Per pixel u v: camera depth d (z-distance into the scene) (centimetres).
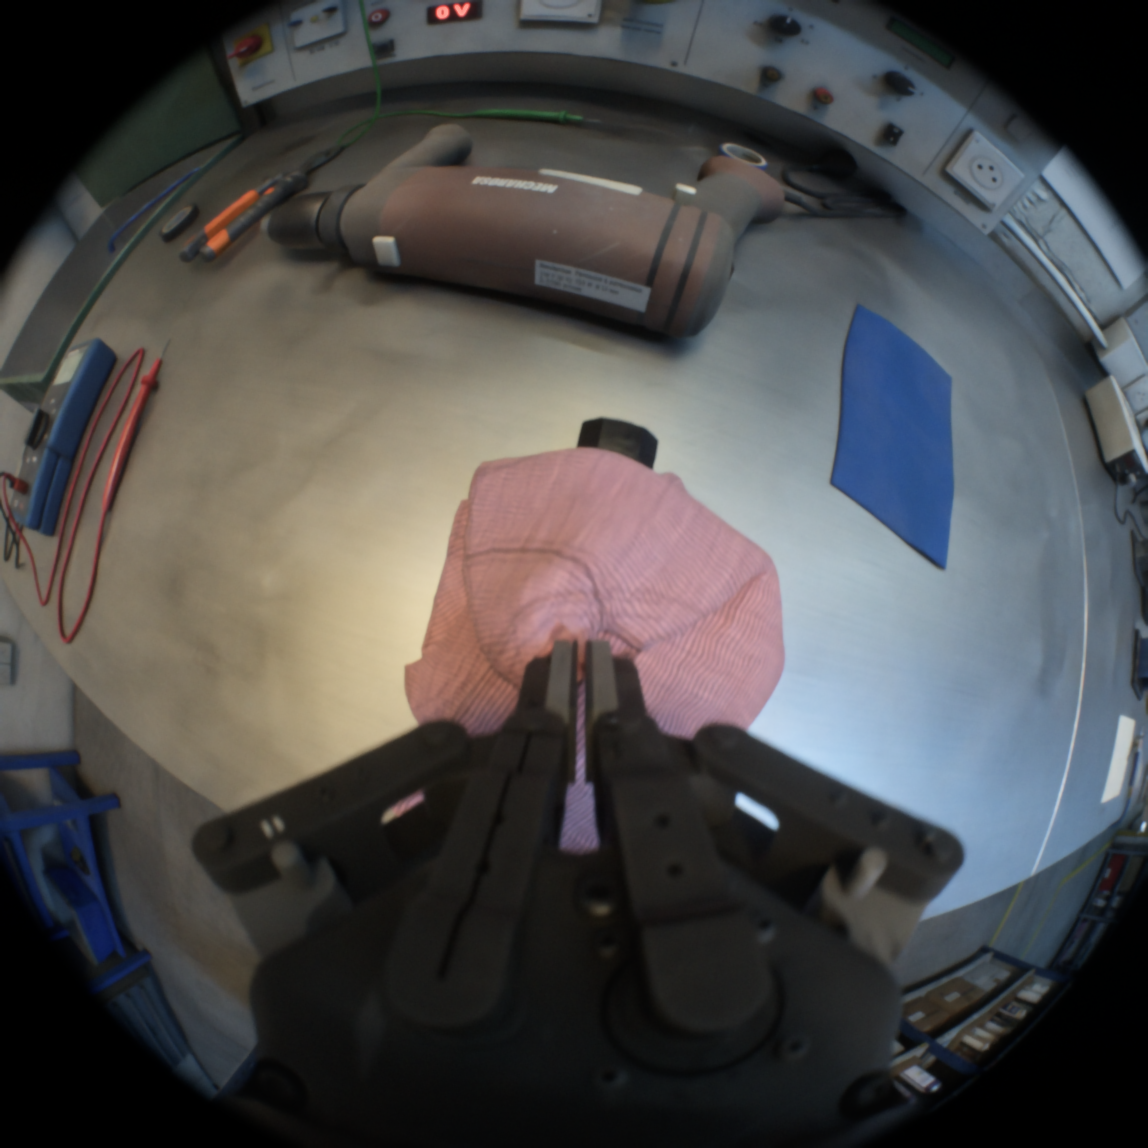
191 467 18.9
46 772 57.6
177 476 18.8
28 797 40.5
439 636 18.3
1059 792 19.6
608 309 19.9
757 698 16.3
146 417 19.2
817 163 28.4
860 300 25.2
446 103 27.9
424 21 14.4
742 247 24.8
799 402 22.4
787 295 24.2
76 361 15.3
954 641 20.8
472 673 16.0
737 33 13.8
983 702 20.3
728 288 23.7
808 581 20.5
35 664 62.1
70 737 78.3
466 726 15.4
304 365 20.5
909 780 19.1
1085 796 19.8
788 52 14.1
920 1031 50.0
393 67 25.2
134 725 15.8
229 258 22.0
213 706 16.9
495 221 16.4
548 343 21.7
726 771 7.3
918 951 92.4
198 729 16.6
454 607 18.5
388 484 19.7
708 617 16.6
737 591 15.7
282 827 5.2
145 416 19.2
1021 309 31.9
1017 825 18.9
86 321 20.2
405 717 17.9
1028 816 19.0
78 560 16.9
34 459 13.5
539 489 16.4
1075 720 21.1
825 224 27.0
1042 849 18.5
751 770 7.1
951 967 89.1
